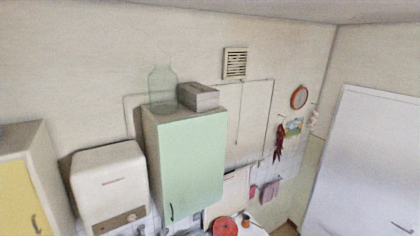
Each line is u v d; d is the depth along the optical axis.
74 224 1.047
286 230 2.597
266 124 1.729
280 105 1.741
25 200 0.690
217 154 1.085
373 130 1.635
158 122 0.854
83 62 0.873
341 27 1.755
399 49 1.453
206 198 1.165
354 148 1.784
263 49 1.408
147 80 1.049
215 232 1.534
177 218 1.092
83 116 0.947
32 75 0.798
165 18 0.990
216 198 1.216
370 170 1.703
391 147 1.551
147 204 1.029
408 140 1.457
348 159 1.844
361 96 1.668
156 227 1.455
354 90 1.741
